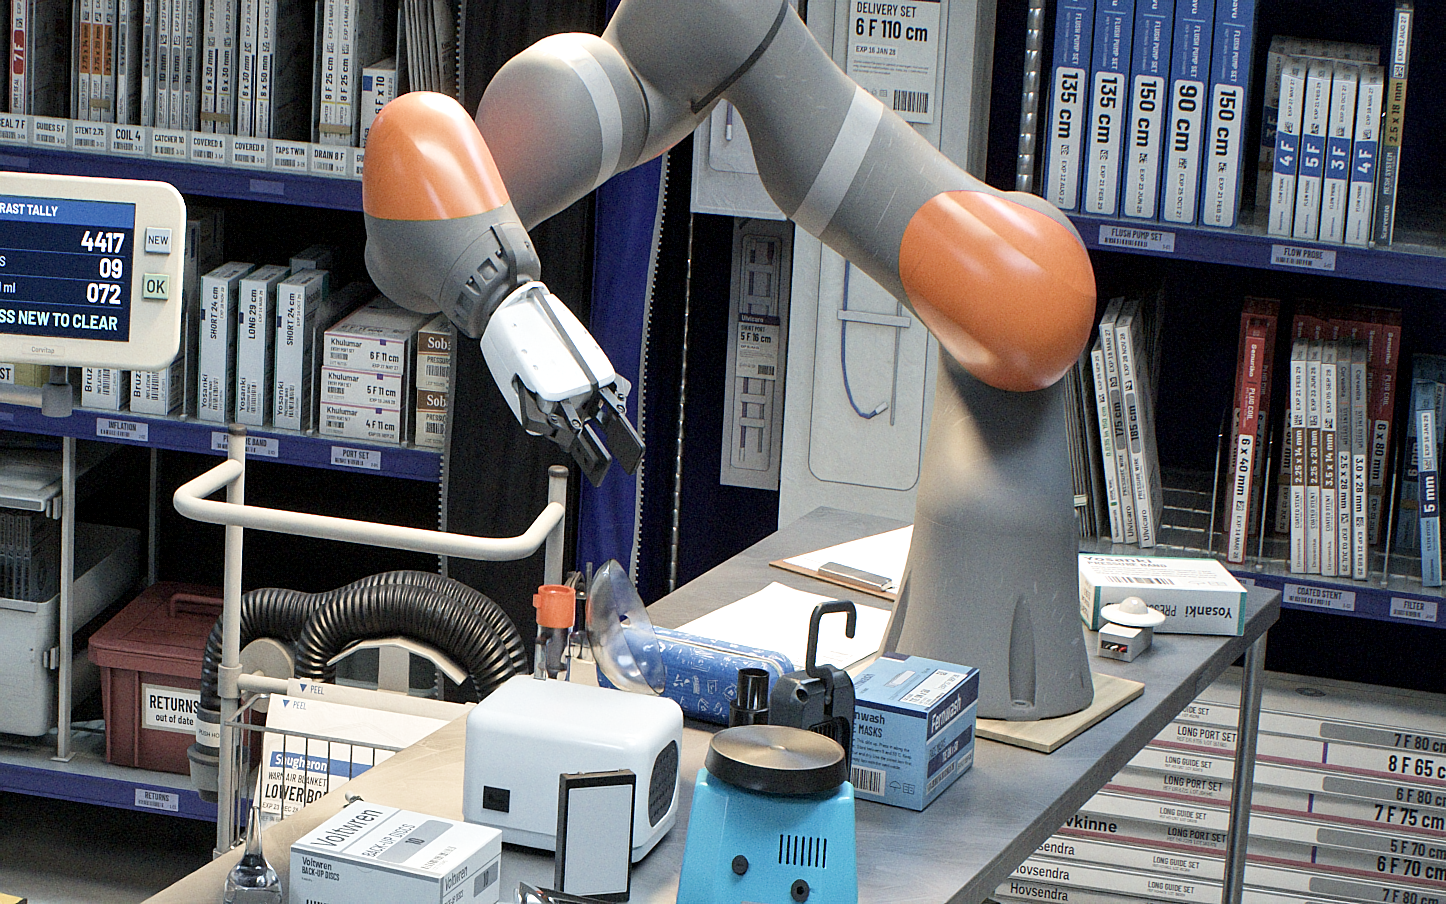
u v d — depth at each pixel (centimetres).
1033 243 380.1
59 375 441.0
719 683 385.5
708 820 331.9
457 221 355.5
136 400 590.4
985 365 384.0
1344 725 554.7
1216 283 601.9
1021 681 392.7
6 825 645.5
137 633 608.8
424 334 576.3
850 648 415.8
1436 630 605.0
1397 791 554.1
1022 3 600.1
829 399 565.9
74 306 435.6
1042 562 390.9
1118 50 538.1
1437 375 564.3
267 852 343.6
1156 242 540.3
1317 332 562.1
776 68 380.4
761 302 593.8
